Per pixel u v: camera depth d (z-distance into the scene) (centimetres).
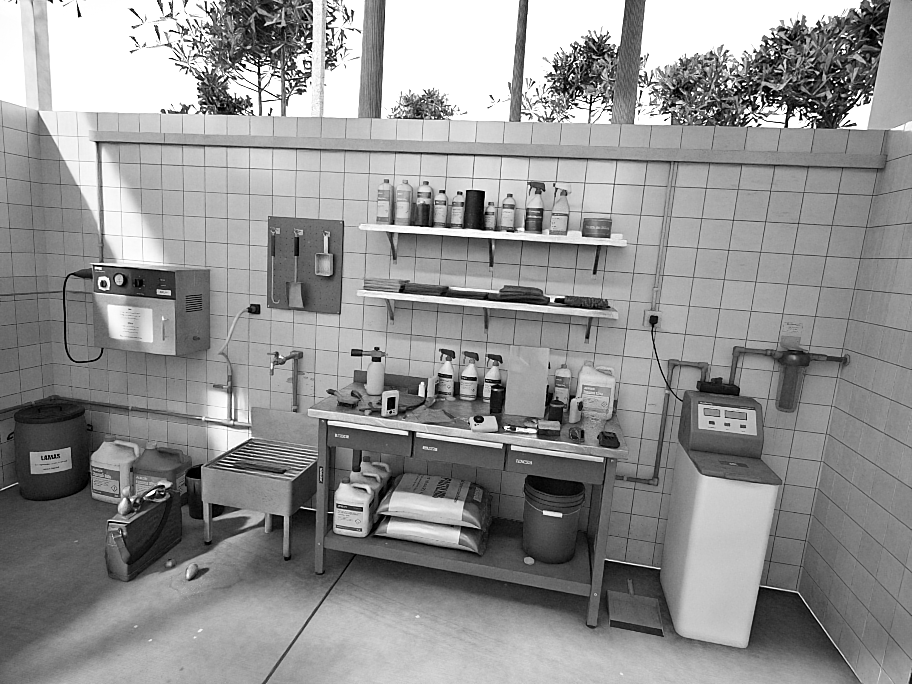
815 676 228.7
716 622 242.8
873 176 253.2
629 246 279.7
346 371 322.8
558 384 278.9
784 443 279.1
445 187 294.4
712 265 273.1
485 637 238.2
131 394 356.5
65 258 350.8
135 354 351.1
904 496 212.6
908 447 213.2
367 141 295.0
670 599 264.4
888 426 226.9
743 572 236.8
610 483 237.1
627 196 276.2
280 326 327.0
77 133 335.1
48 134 339.3
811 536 280.8
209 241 328.0
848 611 241.8
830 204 258.5
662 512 297.3
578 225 283.3
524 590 273.8
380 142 293.6
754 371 276.7
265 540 302.7
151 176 329.2
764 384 276.7
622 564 303.8
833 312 265.3
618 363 289.9
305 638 230.0
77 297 353.5
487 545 274.4
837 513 258.7
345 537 272.6
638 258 279.7
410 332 310.9
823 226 260.5
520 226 289.3
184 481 332.5
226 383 340.7
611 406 270.5
